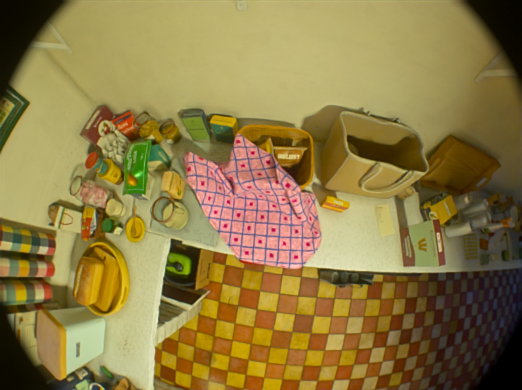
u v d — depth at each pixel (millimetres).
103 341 503
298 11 296
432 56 283
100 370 454
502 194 581
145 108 696
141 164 601
